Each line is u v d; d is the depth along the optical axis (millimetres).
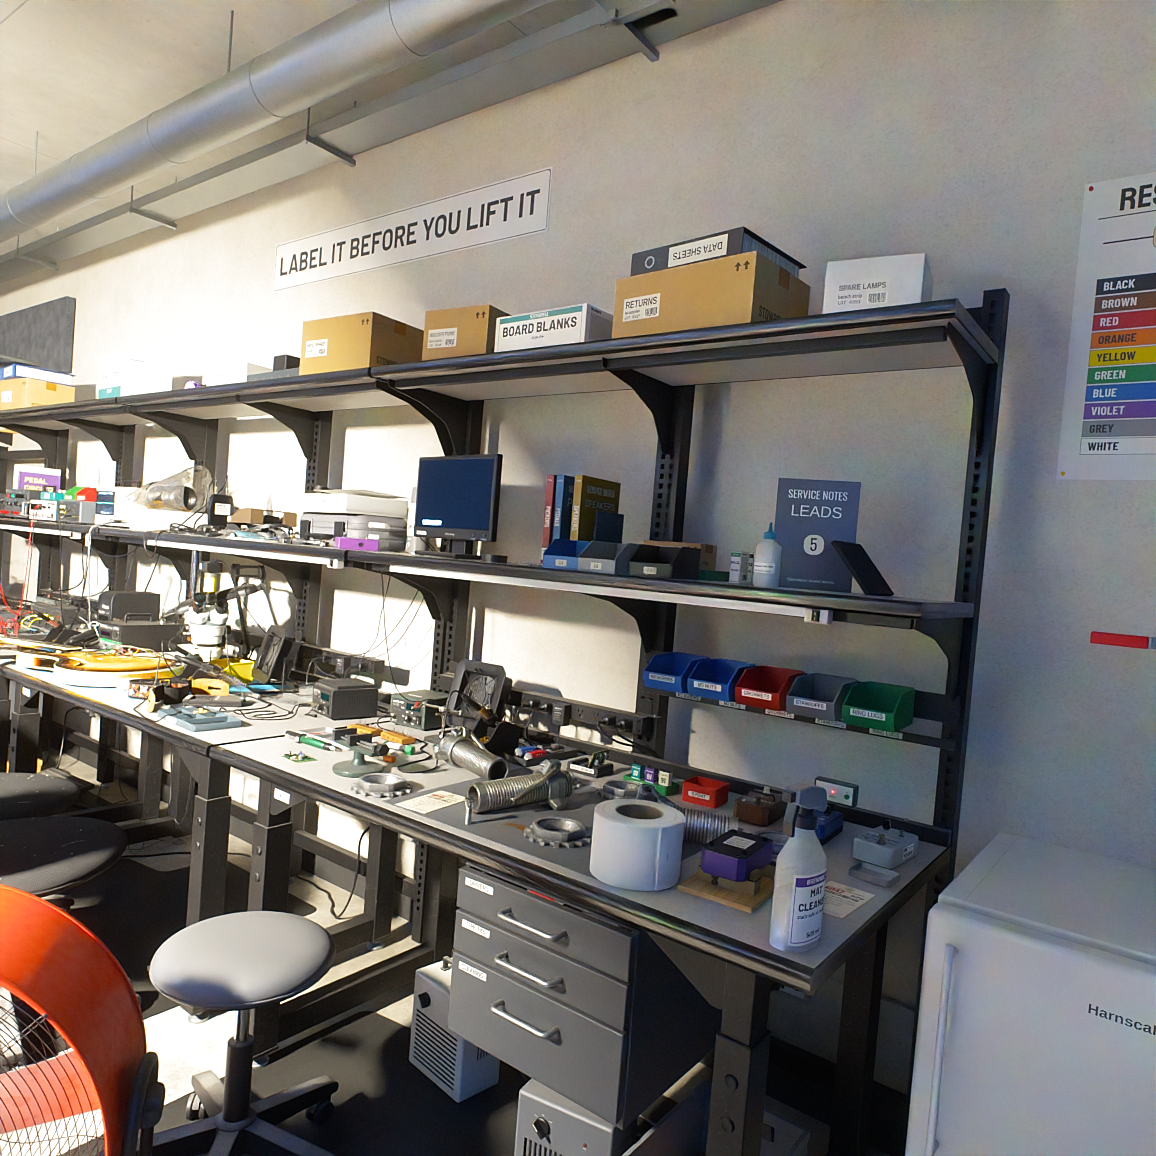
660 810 1434
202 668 2502
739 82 2206
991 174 1830
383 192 3078
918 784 1894
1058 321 1746
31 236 4767
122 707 2382
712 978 1281
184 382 3925
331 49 2132
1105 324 1693
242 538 2745
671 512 2143
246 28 2635
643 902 1304
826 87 2061
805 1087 2035
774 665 2111
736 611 2178
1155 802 1627
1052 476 1746
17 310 5186
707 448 2240
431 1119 1904
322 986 2228
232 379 2936
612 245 2444
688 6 2053
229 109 2446
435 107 2619
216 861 2198
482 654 2724
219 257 3761
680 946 1316
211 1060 2056
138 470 4182
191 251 3913
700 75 2278
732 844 1390
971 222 1852
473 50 2655
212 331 3783
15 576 5111
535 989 1474
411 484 2950
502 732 2162
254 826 2025
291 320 3413
